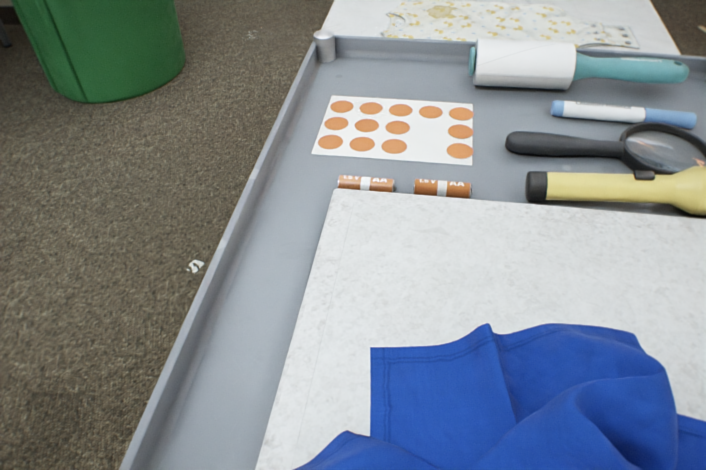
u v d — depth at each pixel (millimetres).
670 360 332
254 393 350
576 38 911
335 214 436
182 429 334
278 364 365
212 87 2294
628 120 542
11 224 1735
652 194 438
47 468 1172
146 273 1569
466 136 537
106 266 1593
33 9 1960
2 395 1301
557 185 450
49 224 1729
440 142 532
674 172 471
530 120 556
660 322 352
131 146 2014
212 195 1802
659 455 270
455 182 469
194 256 1611
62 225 1724
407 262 397
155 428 323
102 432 1230
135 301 1498
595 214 428
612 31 934
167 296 1508
